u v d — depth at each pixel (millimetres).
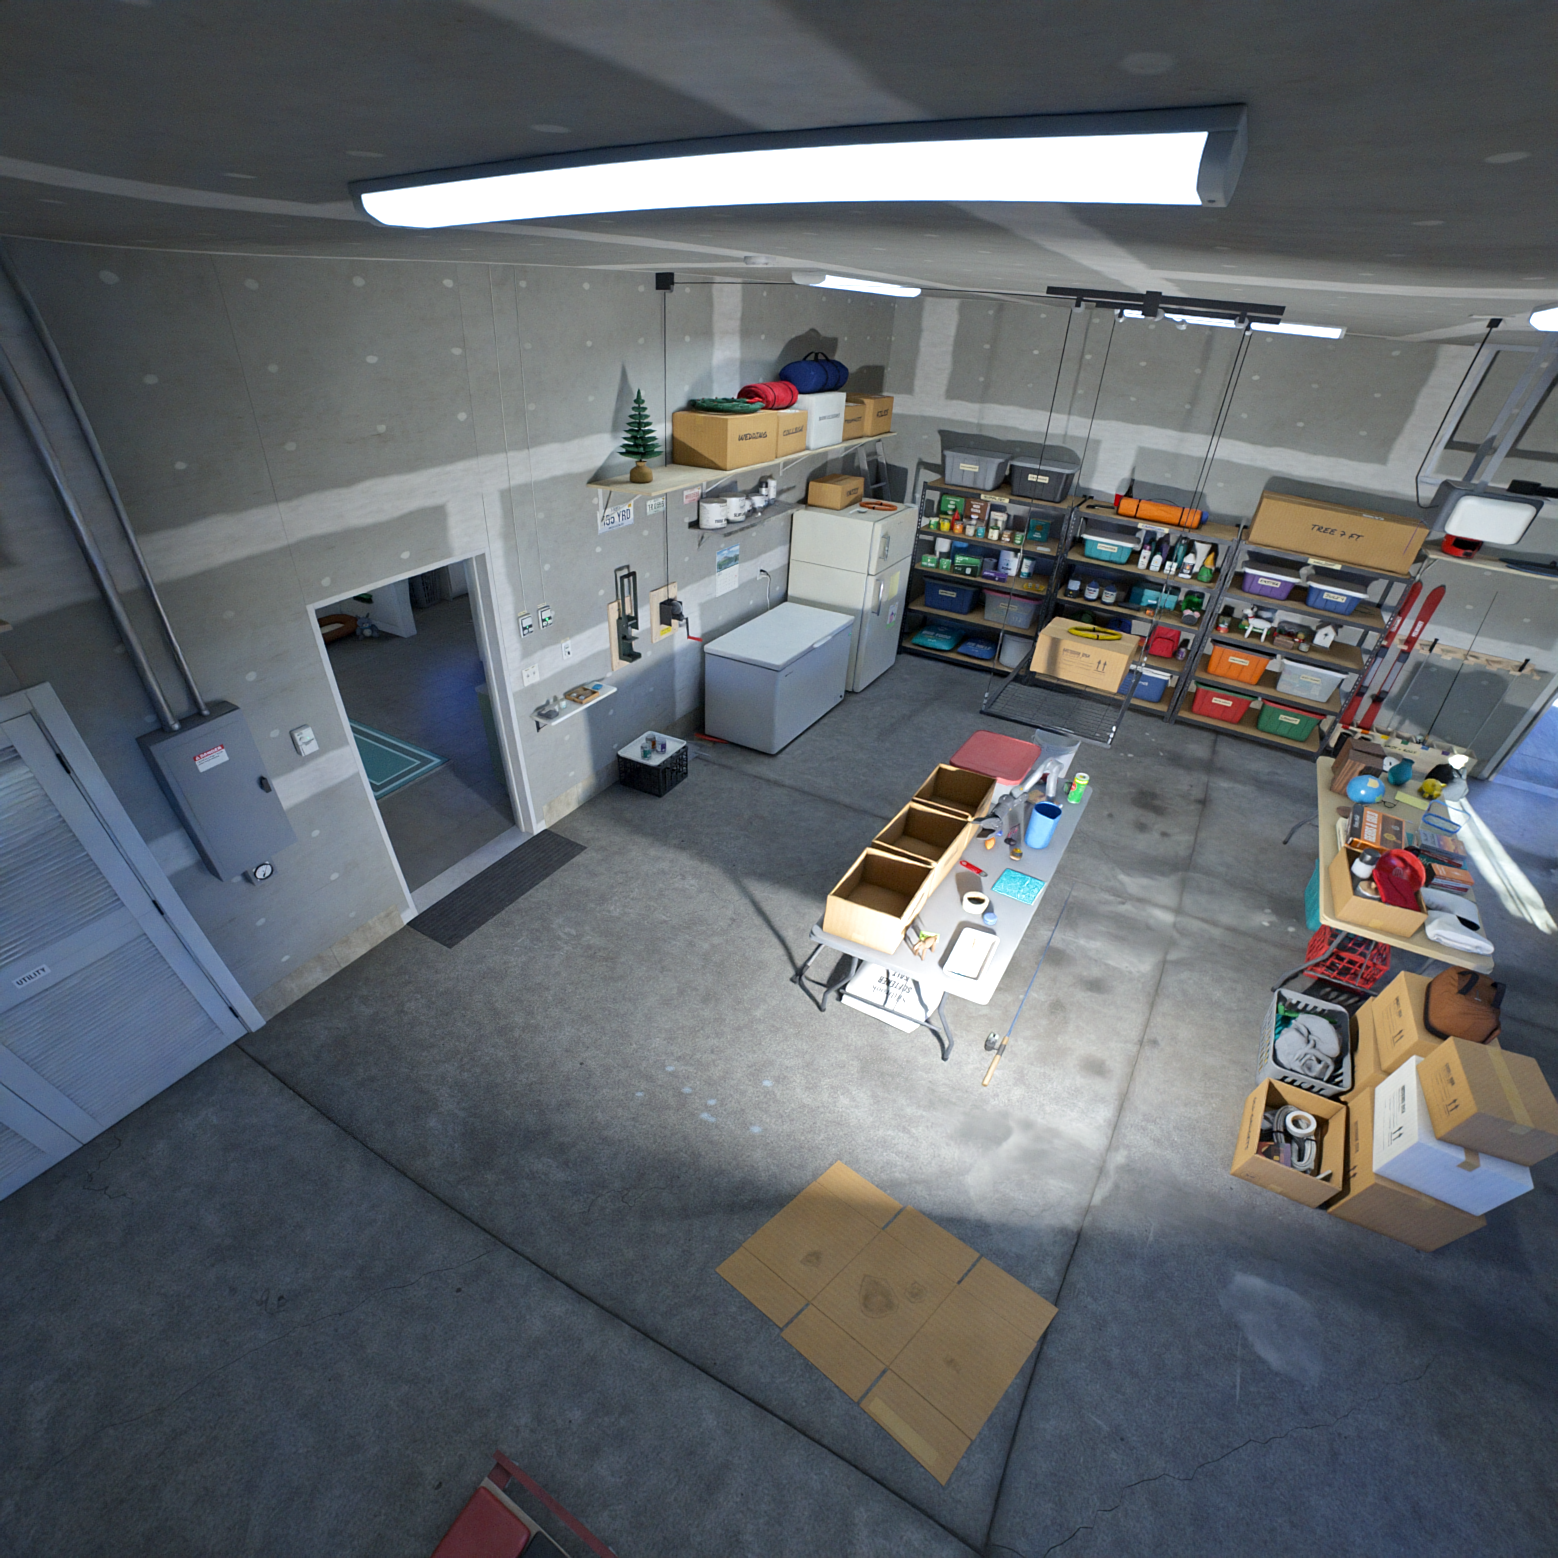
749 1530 1917
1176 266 1805
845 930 3129
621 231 1788
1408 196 846
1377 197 860
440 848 4597
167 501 2295
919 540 7187
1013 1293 2498
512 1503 1888
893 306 6041
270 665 2857
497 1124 3045
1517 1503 2035
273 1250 2497
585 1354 2286
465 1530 1814
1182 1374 2263
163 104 685
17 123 777
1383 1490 2037
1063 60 514
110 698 2368
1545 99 553
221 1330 2264
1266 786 5529
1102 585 6310
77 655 2231
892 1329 2390
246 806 2857
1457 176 754
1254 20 441
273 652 2848
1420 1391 2235
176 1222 2549
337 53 547
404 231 1699
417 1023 3472
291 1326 2290
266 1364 2193
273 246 1948
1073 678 4896
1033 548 6197
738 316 4438
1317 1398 2211
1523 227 984
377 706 6090
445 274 2783
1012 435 6235
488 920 4100
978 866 3585
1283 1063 3149
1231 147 597
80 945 2531
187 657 2555
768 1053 3443
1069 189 700
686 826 4899
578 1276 2515
